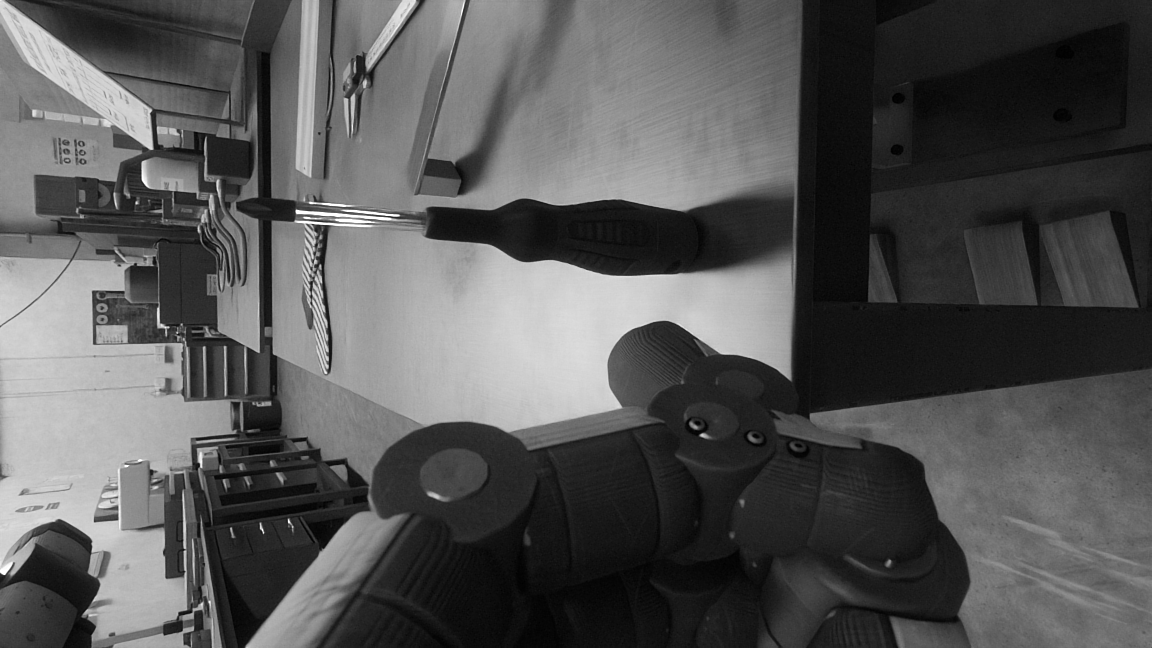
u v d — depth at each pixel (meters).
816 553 0.094
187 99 1.837
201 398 6.243
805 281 0.206
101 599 3.389
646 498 0.090
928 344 0.323
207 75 1.643
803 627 0.098
